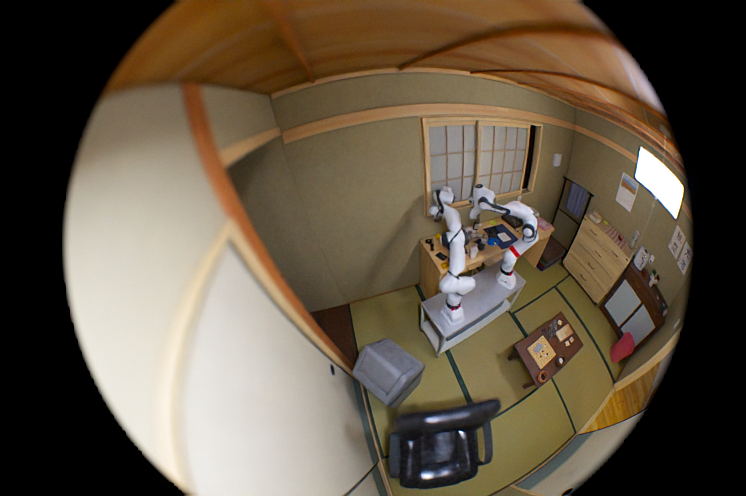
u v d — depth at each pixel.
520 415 0.984
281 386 0.477
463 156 1.566
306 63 0.513
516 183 1.852
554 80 0.575
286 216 1.516
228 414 0.218
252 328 0.469
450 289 1.266
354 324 2.142
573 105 1.219
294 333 0.743
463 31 0.321
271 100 0.962
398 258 2.101
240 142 0.562
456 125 1.387
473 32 0.313
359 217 1.695
